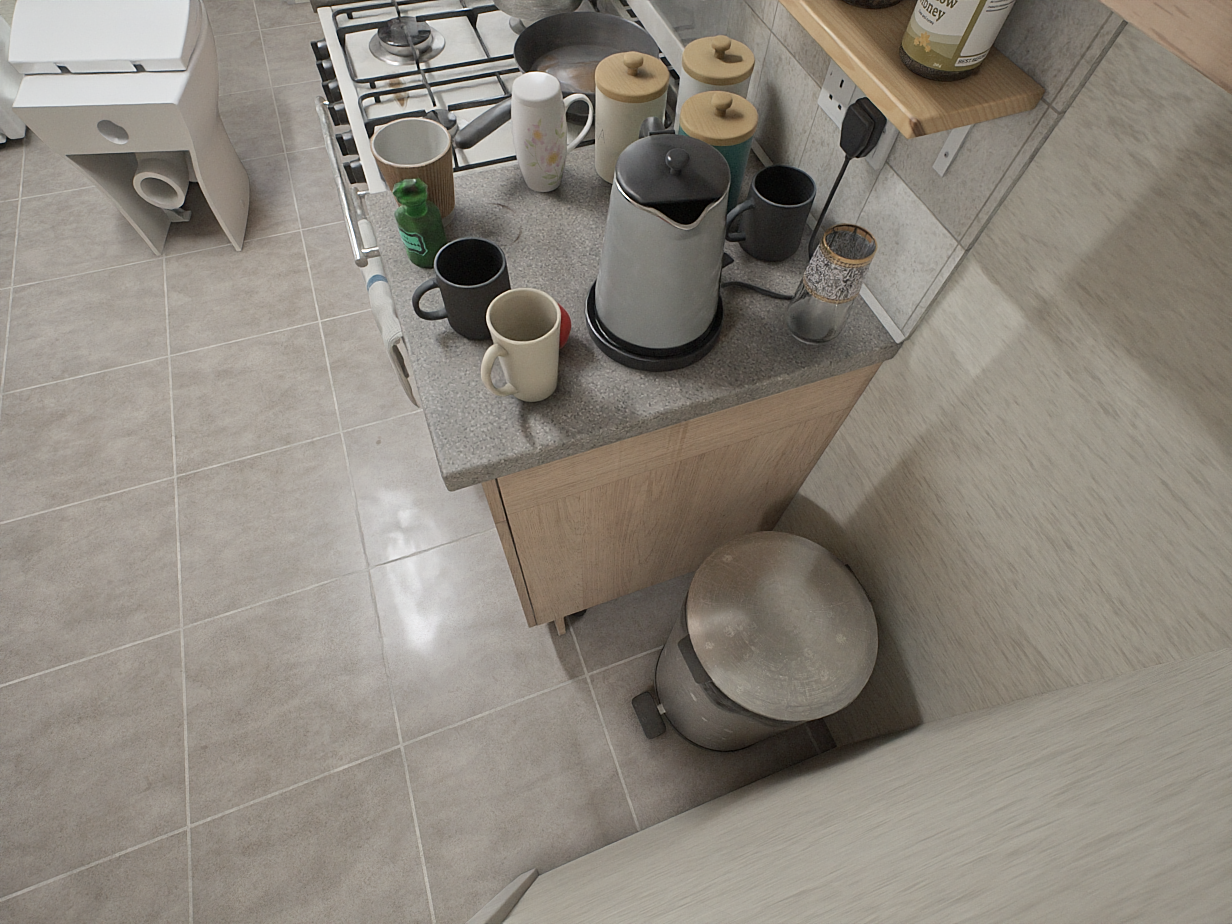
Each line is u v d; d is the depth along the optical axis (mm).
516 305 697
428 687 1459
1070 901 189
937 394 799
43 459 1723
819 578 990
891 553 996
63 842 1300
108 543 1611
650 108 852
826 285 713
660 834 1032
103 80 1733
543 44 1088
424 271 856
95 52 1716
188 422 1792
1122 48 504
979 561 817
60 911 1246
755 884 379
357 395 1852
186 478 1706
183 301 2009
